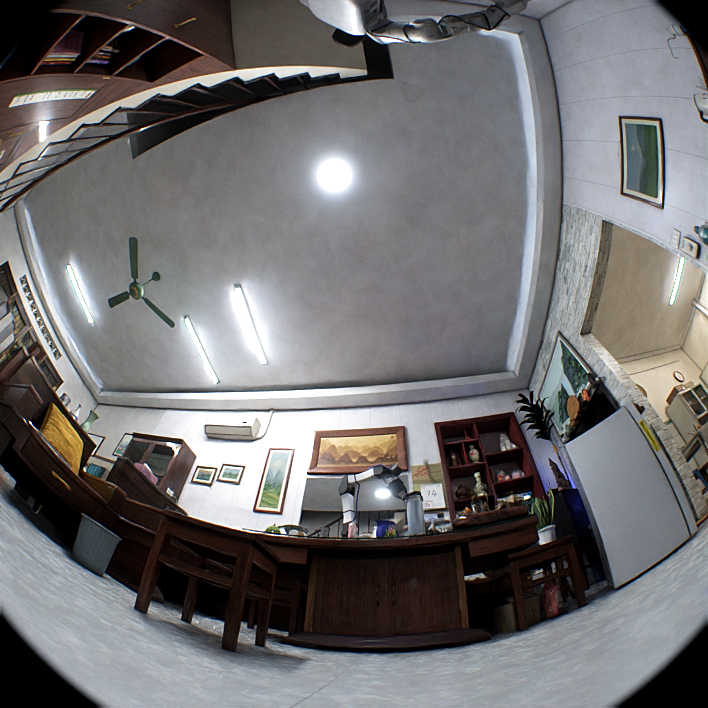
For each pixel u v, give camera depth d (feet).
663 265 8.350
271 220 8.997
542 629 1.392
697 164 1.578
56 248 8.933
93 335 12.119
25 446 1.631
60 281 10.072
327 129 7.278
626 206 4.366
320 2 1.174
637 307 9.854
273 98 6.602
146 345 12.270
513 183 7.822
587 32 2.137
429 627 2.305
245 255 9.709
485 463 9.177
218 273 10.106
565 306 8.333
